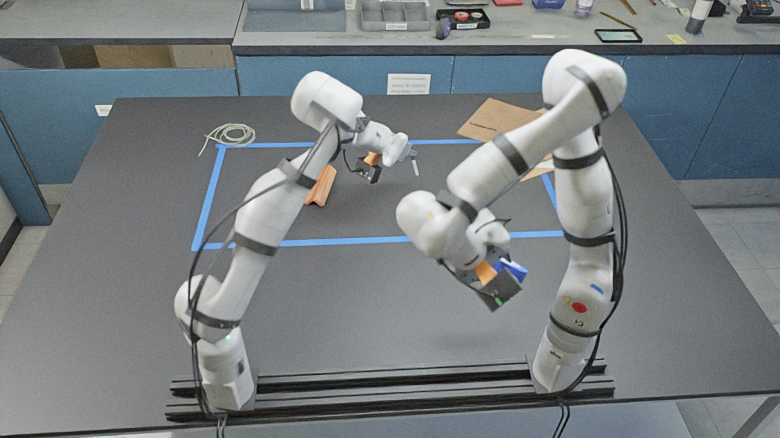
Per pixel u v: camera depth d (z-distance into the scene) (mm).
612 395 1299
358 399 1236
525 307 1475
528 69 2344
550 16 2452
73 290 1463
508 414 1844
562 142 849
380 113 2113
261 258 1005
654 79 2421
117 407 1235
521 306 1476
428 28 2297
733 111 2565
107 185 1765
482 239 984
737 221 2906
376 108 2137
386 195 1777
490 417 1834
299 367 1323
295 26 2285
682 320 1462
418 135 2019
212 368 1100
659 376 1339
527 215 1733
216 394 1165
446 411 1265
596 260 1088
